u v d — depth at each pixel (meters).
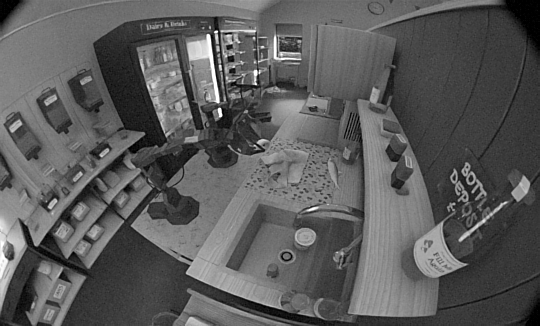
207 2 1.932
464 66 0.180
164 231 0.858
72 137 1.188
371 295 0.201
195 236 0.844
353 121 0.946
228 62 3.013
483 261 0.111
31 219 0.765
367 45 0.602
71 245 1.019
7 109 0.405
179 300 1.156
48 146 0.945
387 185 0.363
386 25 0.673
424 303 0.165
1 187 0.405
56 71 0.746
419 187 0.352
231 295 1.222
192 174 1.171
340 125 1.224
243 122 0.558
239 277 0.590
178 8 1.585
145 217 0.919
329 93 0.877
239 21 1.946
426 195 0.332
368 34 0.556
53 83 0.770
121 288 1.149
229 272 0.604
